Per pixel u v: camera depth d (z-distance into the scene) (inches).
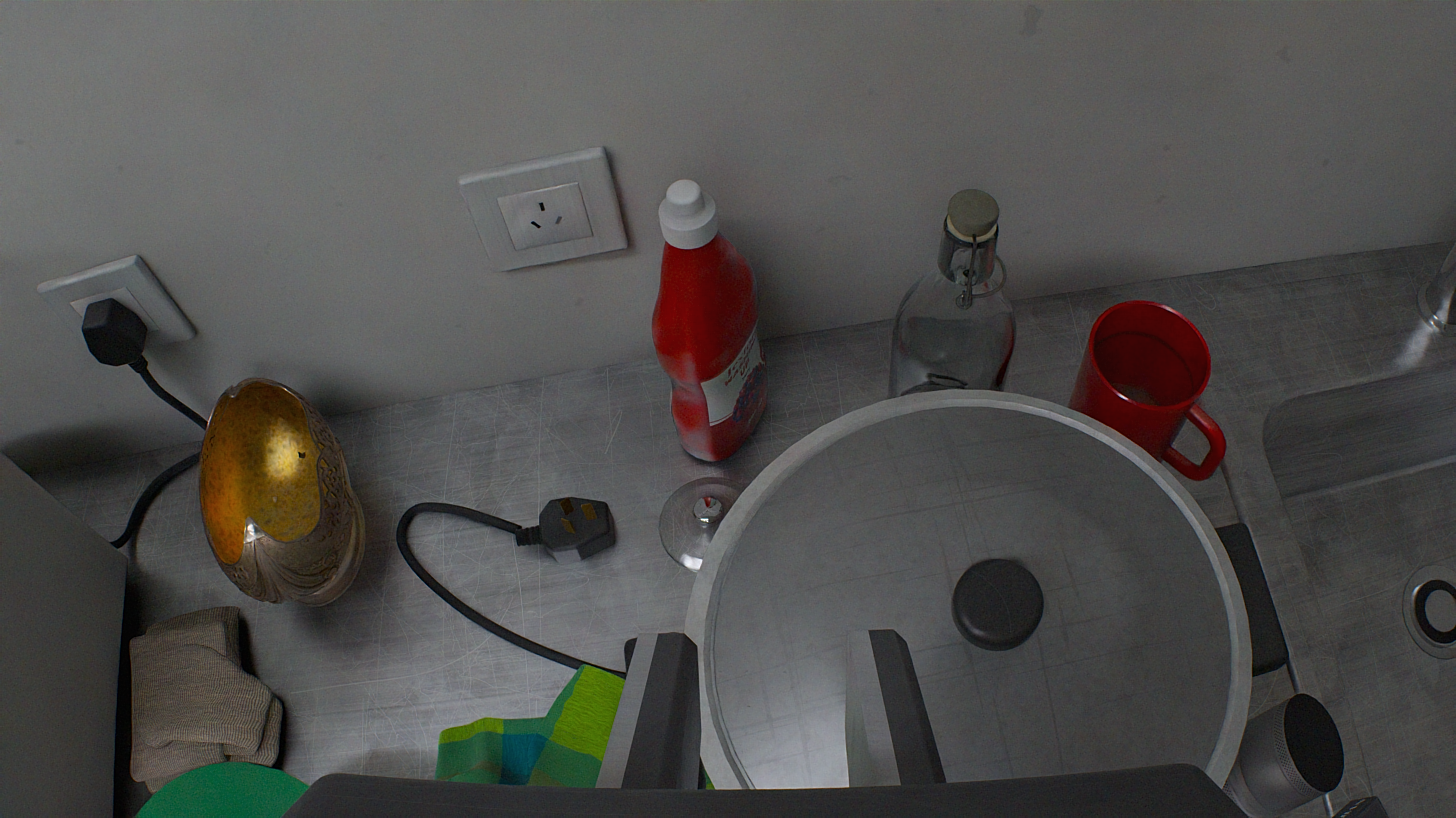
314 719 25.63
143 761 24.06
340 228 23.89
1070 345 28.86
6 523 22.08
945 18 20.80
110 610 26.34
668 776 4.84
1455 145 25.24
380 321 27.12
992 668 16.77
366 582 27.47
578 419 29.31
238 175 21.80
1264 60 22.25
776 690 17.46
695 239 21.76
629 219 25.18
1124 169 25.48
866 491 18.97
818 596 17.94
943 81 22.39
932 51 21.59
